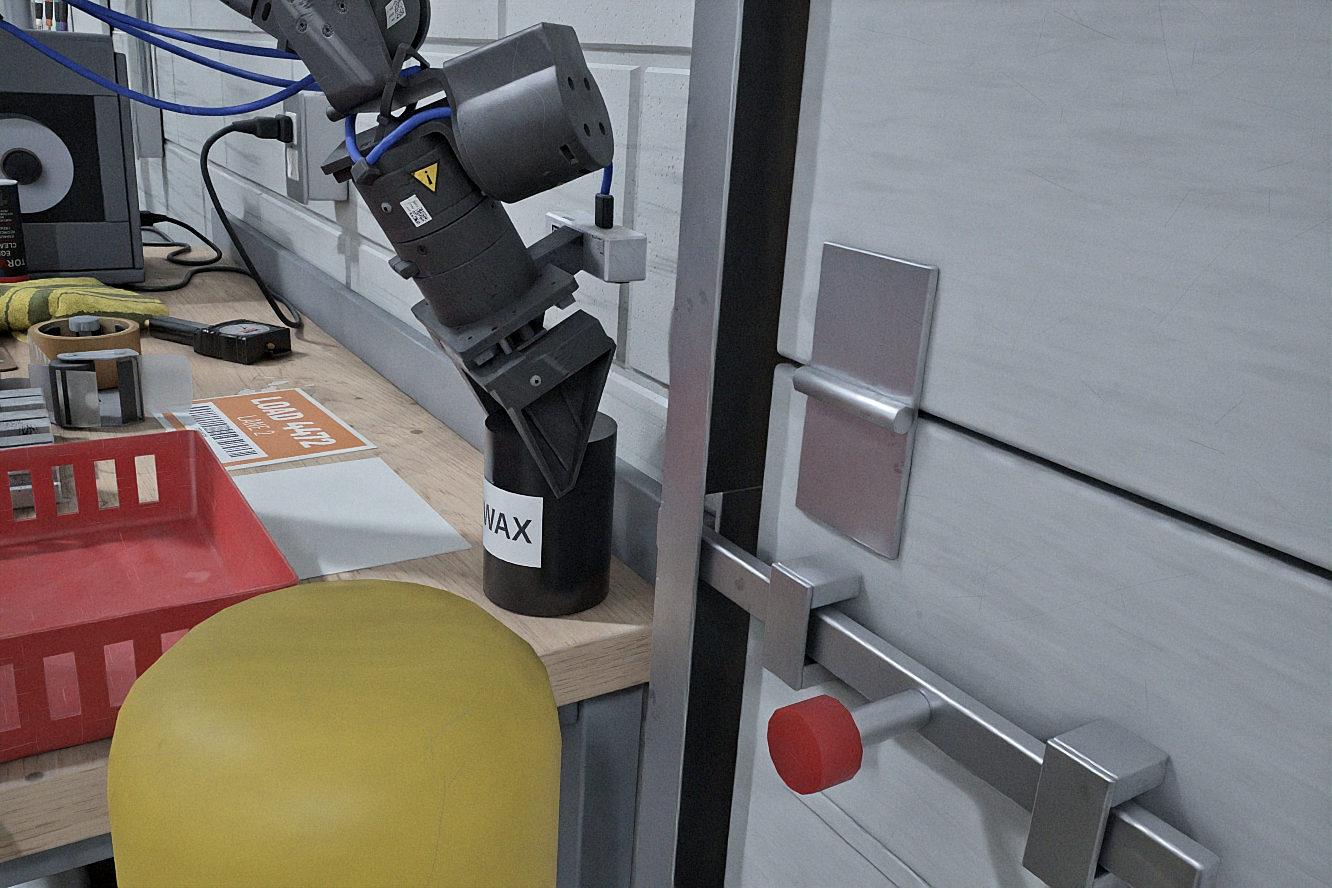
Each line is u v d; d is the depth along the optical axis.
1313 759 0.301
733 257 0.496
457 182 0.553
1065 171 0.345
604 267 0.590
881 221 0.415
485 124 0.523
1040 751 0.358
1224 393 0.310
